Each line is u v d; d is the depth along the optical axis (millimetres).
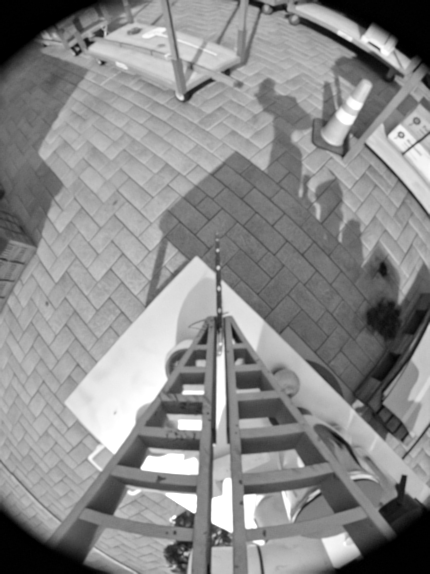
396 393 795
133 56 924
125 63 919
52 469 973
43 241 1064
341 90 1087
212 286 498
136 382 489
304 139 1057
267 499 438
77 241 1055
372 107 1069
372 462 373
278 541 301
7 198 1100
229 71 1027
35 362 1022
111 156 1084
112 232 1051
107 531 929
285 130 1064
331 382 974
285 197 1036
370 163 1045
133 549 916
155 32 933
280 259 1019
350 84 1091
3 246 823
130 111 1106
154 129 1088
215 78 880
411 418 780
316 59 1110
